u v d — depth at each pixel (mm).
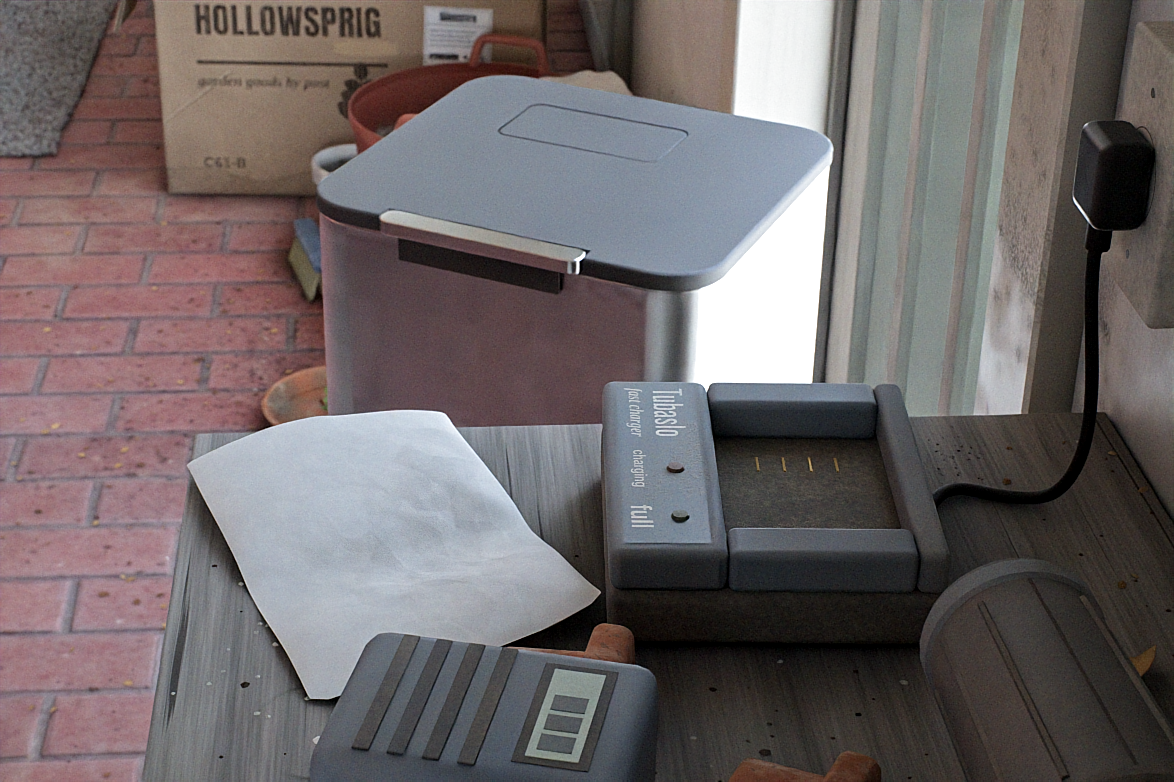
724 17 2163
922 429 1054
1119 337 1058
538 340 1422
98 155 3415
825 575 864
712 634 878
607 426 952
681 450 931
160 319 2907
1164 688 868
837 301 2195
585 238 1403
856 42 2074
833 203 2171
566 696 725
